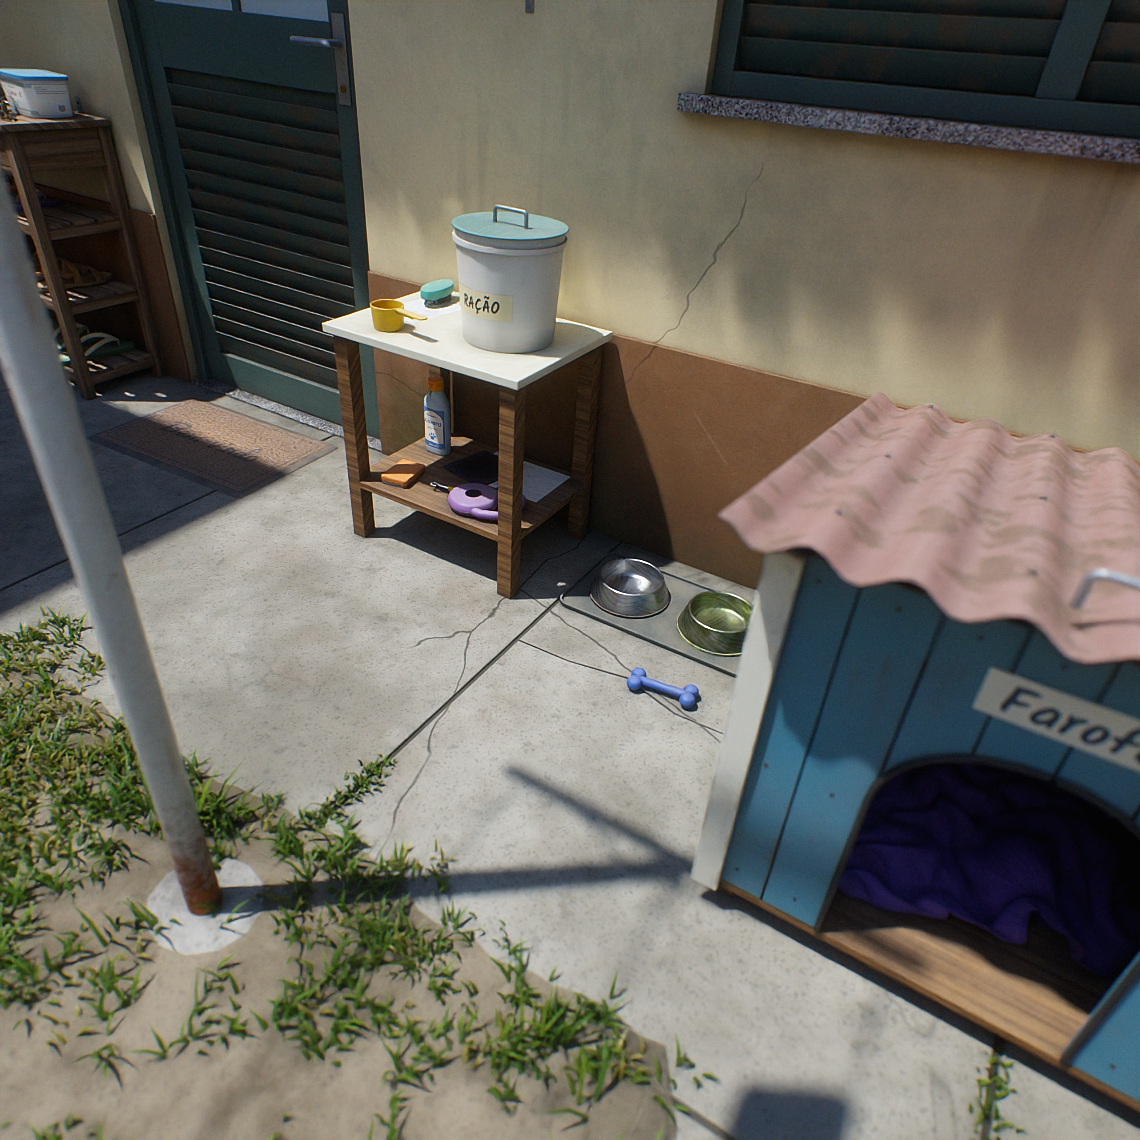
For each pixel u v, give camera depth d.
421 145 1.979
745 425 1.862
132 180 2.572
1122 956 1.197
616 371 1.972
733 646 1.823
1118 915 1.264
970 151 1.425
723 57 1.582
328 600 1.915
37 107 2.362
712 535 2.046
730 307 1.767
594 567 2.084
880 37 1.468
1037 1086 1.130
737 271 1.724
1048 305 1.469
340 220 2.299
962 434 1.409
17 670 1.664
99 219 2.563
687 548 2.104
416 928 1.255
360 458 2.019
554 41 1.704
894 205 1.520
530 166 1.858
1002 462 1.307
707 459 1.954
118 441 2.478
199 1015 1.135
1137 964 0.959
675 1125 1.060
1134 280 1.392
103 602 0.917
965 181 1.448
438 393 2.103
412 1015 1.150
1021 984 1.173
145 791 1.436
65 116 2.421
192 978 1.175
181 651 1.740
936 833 1.340
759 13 1.538
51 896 1.267
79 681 1.649
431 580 2.005
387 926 1.250
